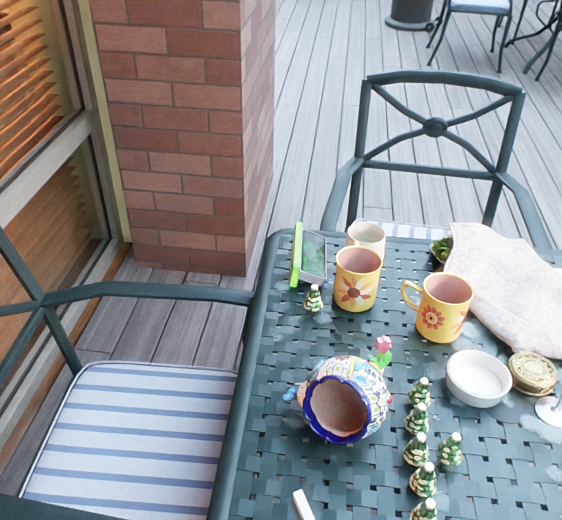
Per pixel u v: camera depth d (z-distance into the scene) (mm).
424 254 1221
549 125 3517
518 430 866
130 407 1188
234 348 1966
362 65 4337
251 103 1998
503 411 892
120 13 1683
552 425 871
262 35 2104
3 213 1527
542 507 949
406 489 786
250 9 1799
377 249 1145
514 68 4352
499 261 1175
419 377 945
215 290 1211
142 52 1749
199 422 1162
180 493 1037
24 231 1944
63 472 1066
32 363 1819
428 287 1013
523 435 860
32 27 1908
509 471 811
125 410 1181
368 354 931
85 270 2212
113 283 1202
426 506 705
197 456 1099
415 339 1017
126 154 1988
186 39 1706
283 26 5142
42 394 1792
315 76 4127
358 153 1716
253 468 806
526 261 1175
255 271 2308
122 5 1668
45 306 1179
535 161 3128
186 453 1105
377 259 1050
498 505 769
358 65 4335
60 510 809
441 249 1150
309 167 3029
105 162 2172
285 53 4531
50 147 1781
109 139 2142
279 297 1099
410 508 763
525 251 1211
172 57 1747
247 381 931
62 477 1058
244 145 1933
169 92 1821
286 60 4396
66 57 1907
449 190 2857
